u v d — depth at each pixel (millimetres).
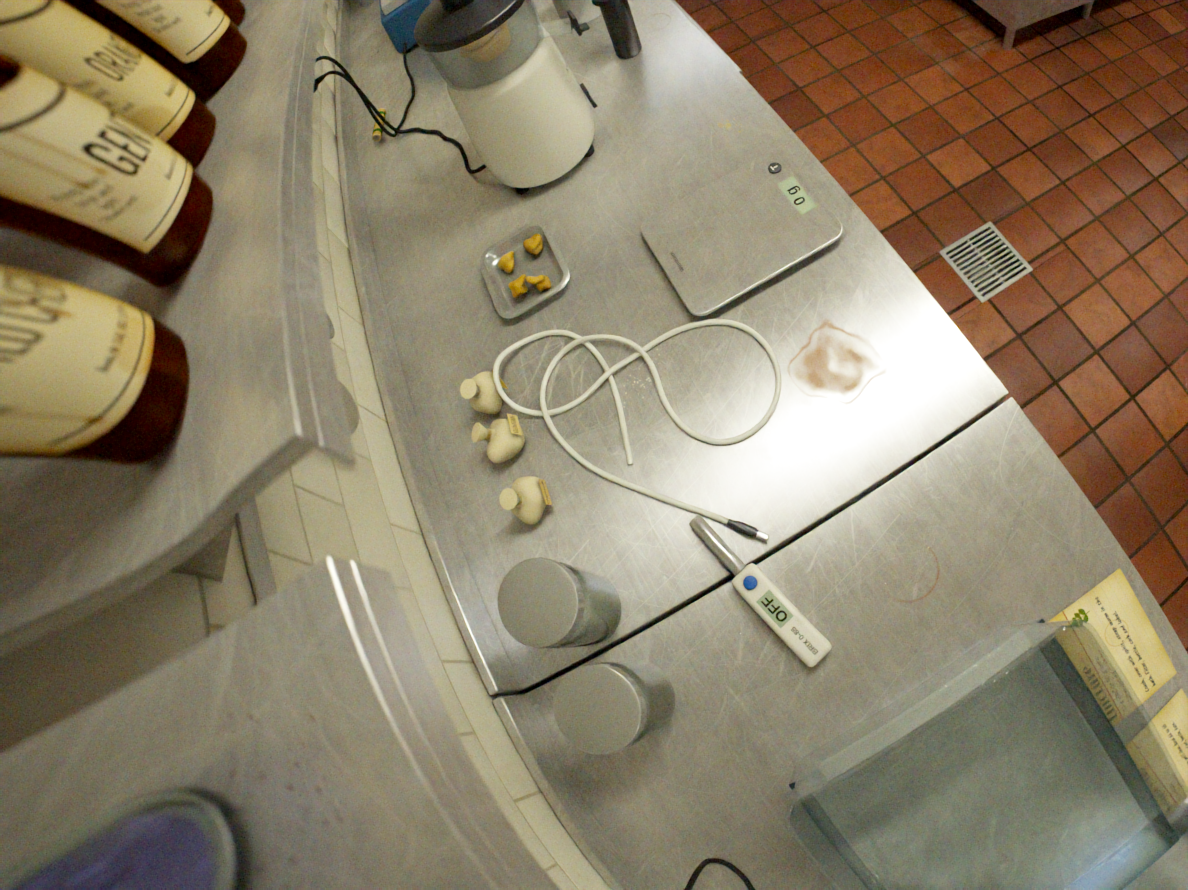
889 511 665
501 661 608
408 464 670
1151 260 1752
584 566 668
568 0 996
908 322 752
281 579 352
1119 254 1770
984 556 635
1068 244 1798
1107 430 1563
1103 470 1522
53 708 185
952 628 608
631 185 875
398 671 144
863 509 668
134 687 128
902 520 659
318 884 104
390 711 128
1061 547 629
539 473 716
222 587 268
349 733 122
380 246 886
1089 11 2185
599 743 477
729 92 933
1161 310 1684
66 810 118
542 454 725
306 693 127
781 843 529
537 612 528
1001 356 1676
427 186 924
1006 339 1695
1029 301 1734
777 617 608
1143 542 1434
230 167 227
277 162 217
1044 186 1889
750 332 758
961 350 731
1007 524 646
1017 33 2194
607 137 919
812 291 780
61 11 187
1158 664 558
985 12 2255
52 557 150
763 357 750
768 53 2232
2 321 122
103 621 201
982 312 1734
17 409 125
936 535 649
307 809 111
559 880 404
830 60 2189
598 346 776
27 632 144
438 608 579
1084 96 2039
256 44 289
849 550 652
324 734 121
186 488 156
